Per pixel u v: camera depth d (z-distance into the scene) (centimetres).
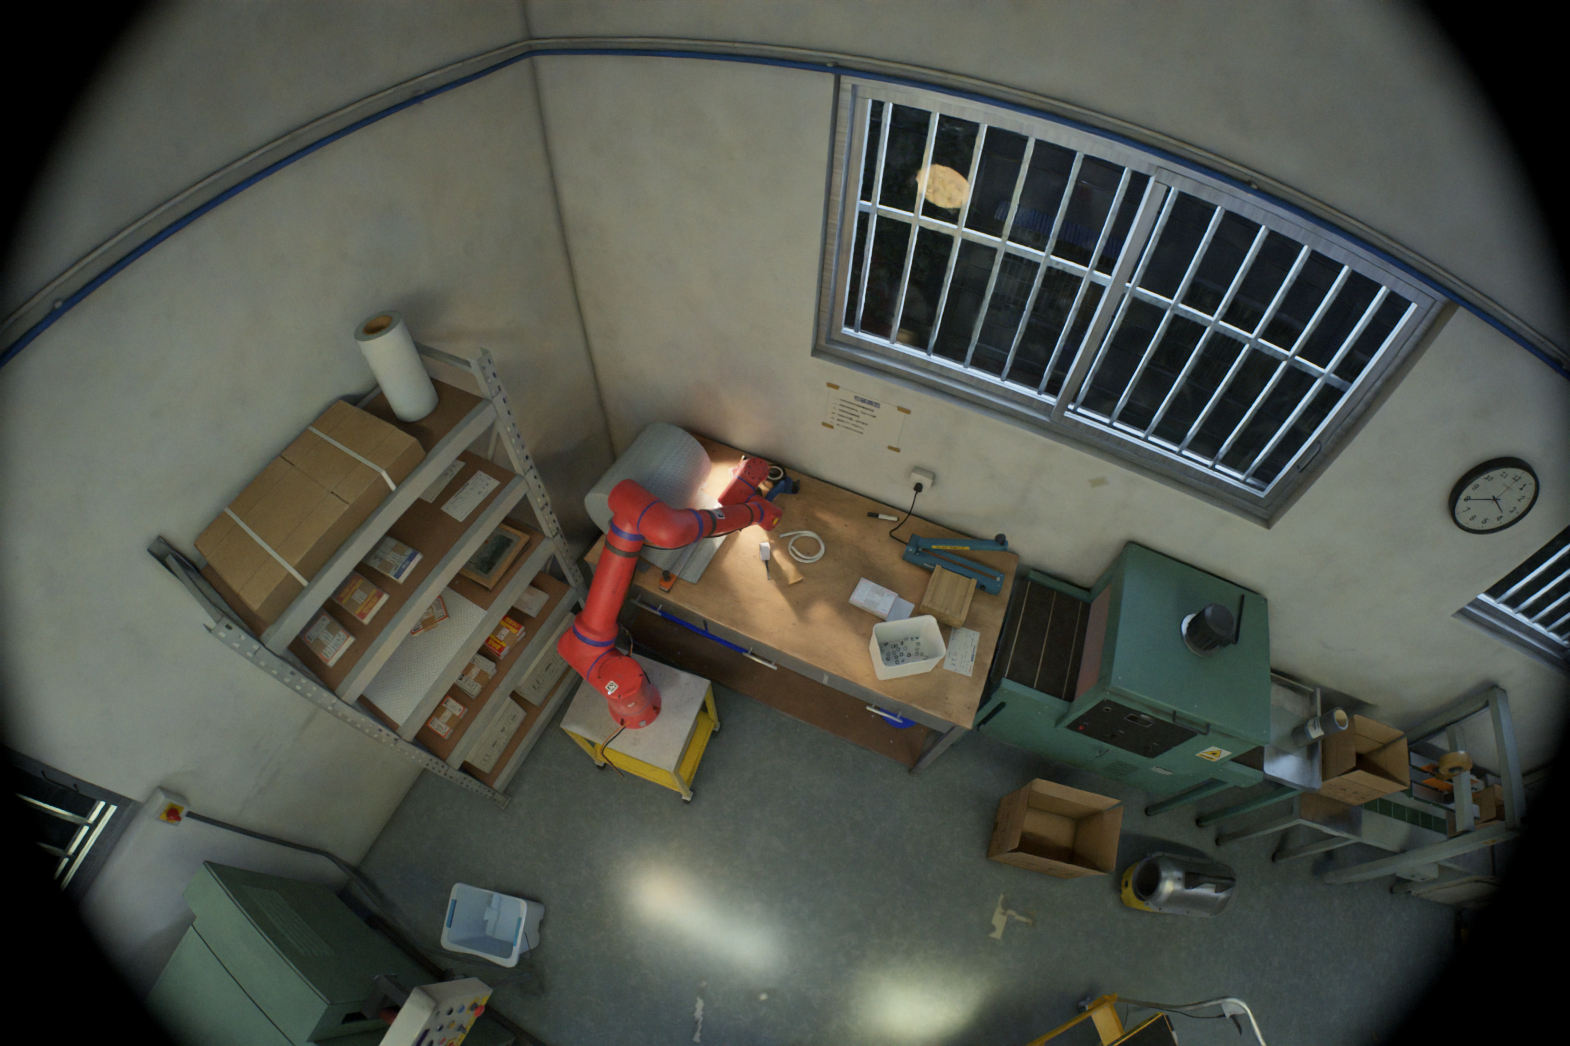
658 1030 183.1
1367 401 127.5
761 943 208.8
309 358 136.9
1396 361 115.2
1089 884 221.5
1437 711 177.1
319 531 118.9
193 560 118.1
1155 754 186.0
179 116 77.1
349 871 184.9
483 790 217.7
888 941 209.9
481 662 214.5
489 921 204.1
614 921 210.7
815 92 140.5
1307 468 152.6
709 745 263.5
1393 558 148.6
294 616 113.4
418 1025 93.4
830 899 221.4
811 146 153.3
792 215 173.2
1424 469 124.2
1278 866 215.7
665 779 232.3
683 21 136.8
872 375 207.7
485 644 221.7
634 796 246.2
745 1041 182.3
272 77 92.3
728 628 216.3
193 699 124.1
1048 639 215.6
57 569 80.7
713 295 210.8
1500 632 140.5
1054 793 222.7
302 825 174.5
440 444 146.9
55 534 79.2
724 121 157.3
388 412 154.6
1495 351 91.9
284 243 116.2
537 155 185.5
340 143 118.0
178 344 98.9
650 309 229.5
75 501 83.0
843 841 237.6
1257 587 189.6
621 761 235.9
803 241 178.6
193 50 72.2
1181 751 177.4
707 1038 182.4
